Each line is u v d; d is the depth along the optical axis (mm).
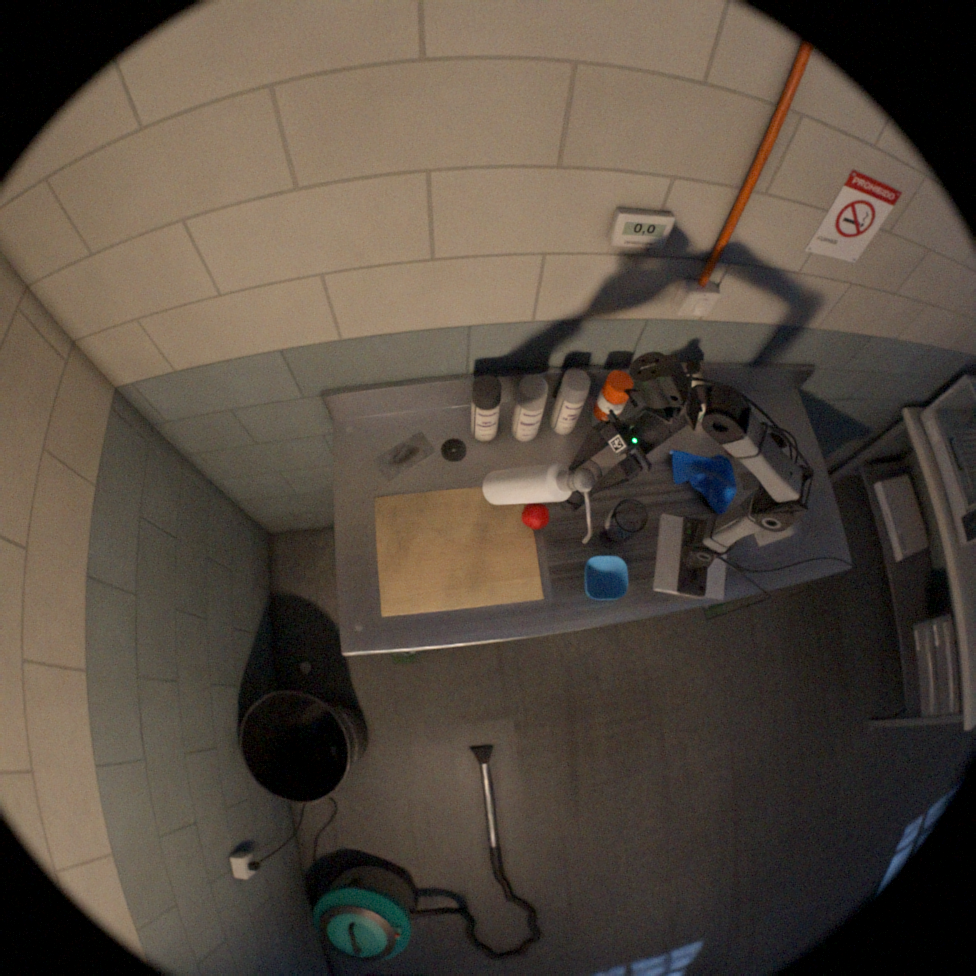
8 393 591
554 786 1766
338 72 457
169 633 1144
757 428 675
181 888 795
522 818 1718
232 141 519
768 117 515
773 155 589
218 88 427
